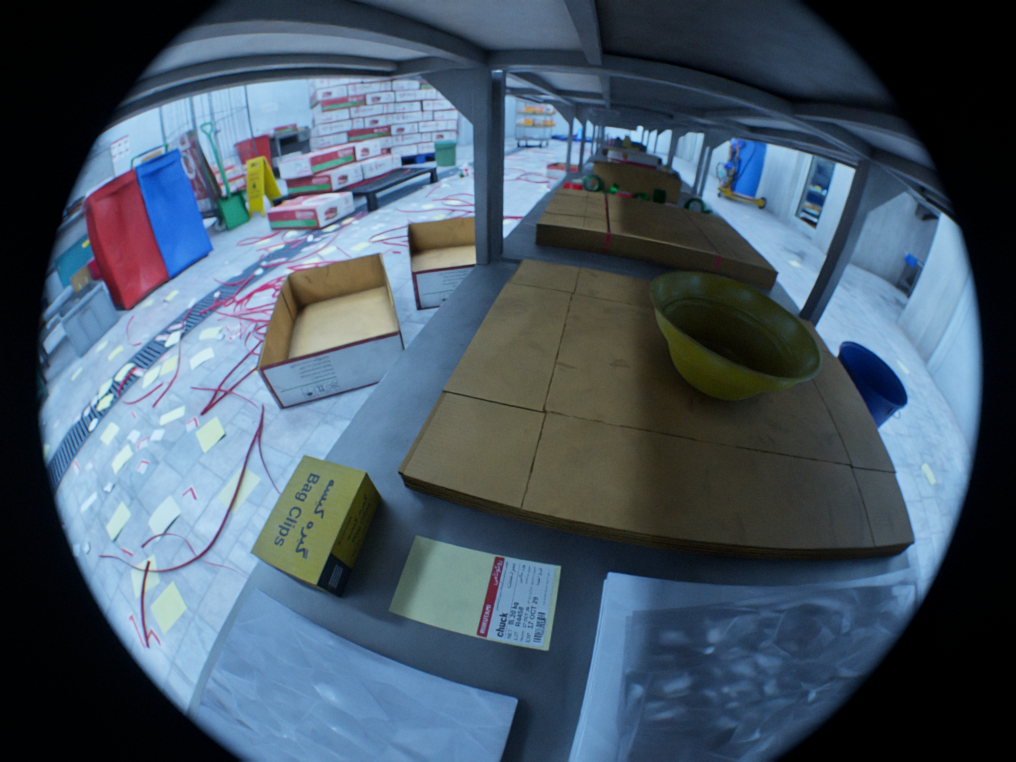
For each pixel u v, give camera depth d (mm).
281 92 4370
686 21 263
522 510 377
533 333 633
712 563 354
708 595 297
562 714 235
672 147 3632
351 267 1215
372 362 851
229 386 872
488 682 263
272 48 290
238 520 564
